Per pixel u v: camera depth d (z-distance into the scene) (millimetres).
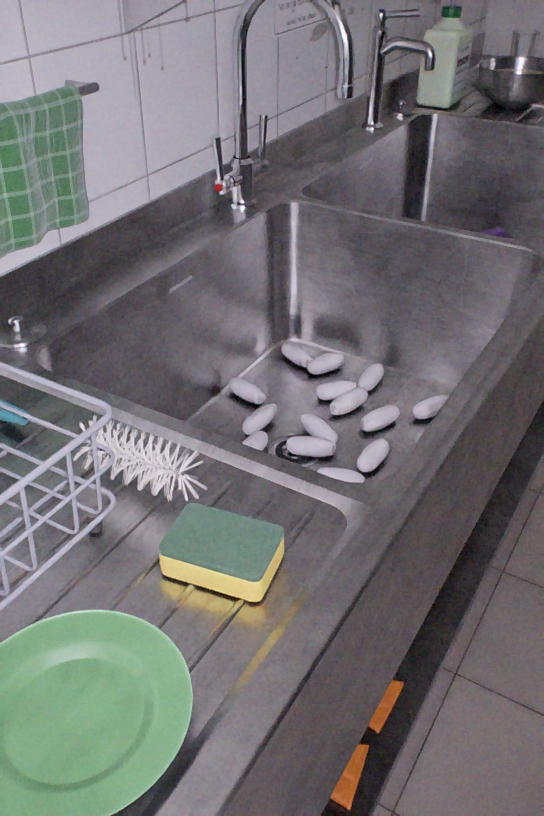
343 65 1151
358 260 1389
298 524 721
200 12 1195
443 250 1296
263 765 548
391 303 1395
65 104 943
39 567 679
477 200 1914
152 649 589
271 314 1484
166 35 1143
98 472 665
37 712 558
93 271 1147
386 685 907
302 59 1498
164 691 561
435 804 1411
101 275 1141
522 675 1631
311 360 1432
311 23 1485
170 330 1208
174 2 1006
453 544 1025
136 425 847
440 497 851
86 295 1088
